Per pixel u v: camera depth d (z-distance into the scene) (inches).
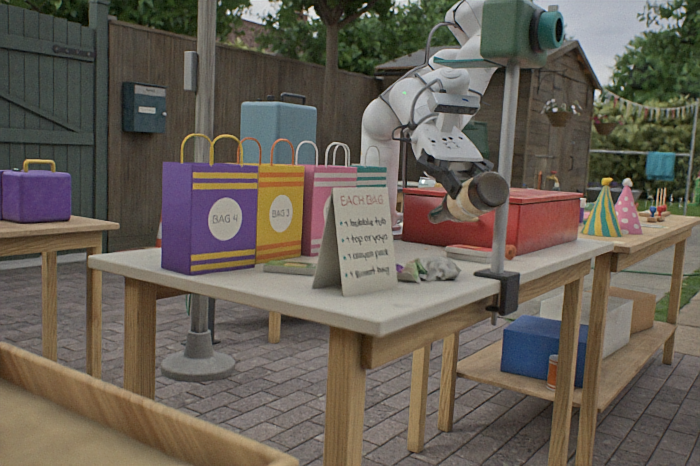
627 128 801.77
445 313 41.14
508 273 44.69
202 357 104.81
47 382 37.10
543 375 86.44
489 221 55.62
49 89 183.81
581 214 91.43
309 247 49.13
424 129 45.30
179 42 216.16
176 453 31.10
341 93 291.39
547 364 86.07
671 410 99.90
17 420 34.33
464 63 44.52
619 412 97.99
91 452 31.18
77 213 195.10
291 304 34.83
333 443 35.38
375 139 63.62
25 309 138.17
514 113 43.45
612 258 74.72
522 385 84.13
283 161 122.43
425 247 57.32
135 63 203.53
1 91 172.29
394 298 36.67
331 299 35.62
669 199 692.88
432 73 49.33
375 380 106.56
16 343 115.60
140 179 209.48
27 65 178.02
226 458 29.16
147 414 32.14
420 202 59.26
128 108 199.62
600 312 75.13
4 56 172.80
